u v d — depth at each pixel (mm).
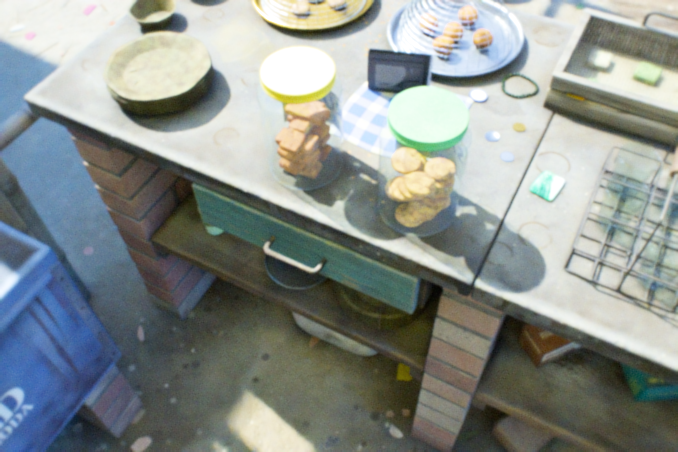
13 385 1184
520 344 1346
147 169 1440
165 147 1120
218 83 1223
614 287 920
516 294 918
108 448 1655
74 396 1375
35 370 1225
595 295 913
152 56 1219
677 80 1081
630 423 1239
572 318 891
